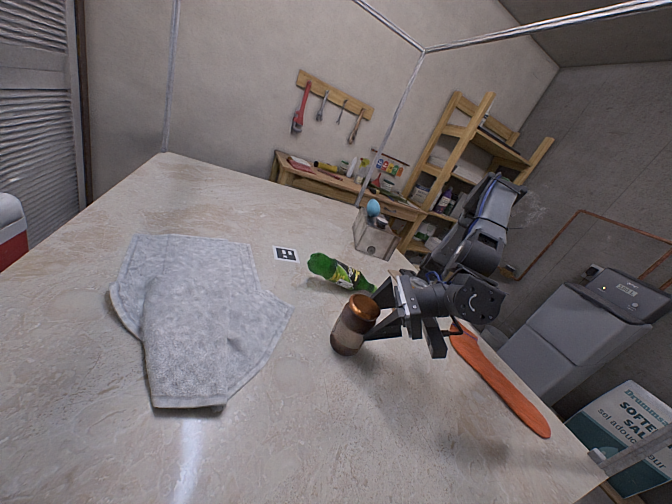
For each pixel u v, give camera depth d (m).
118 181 1.640
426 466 0.365
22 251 0.635
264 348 0.427
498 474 0.397
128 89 1.420
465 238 0.482
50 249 0.439
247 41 1.468
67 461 0.240
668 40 1.498
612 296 1.466
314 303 0.590
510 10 1.804
